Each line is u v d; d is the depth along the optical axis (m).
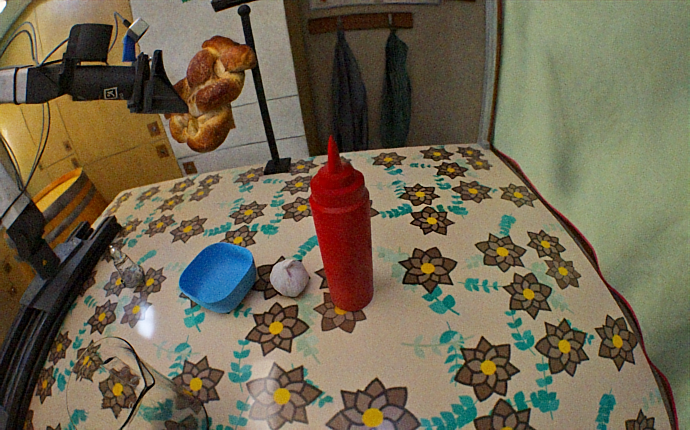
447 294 0.321
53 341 0.270
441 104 1.554
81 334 0.291
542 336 0.247
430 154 0.621
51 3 0.486
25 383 0.172
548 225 0.388
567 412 0.169
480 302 0.303
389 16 1.208
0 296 0.779
